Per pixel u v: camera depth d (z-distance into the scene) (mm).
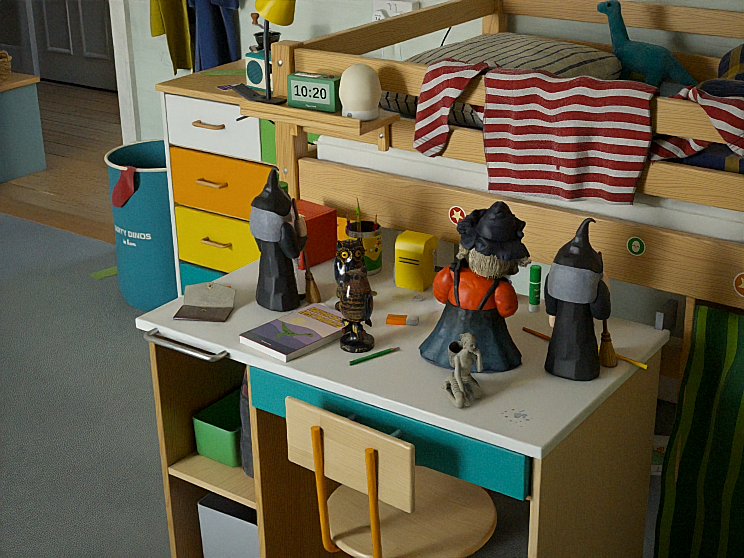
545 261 2377
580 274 1962
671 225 2228
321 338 2181
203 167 3614
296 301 2340
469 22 3439
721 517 2297
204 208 3672
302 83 2479
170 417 2427
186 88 3537
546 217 2341
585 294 1969
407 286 2425
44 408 3473
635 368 2110
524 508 2953
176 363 2407
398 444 1904
